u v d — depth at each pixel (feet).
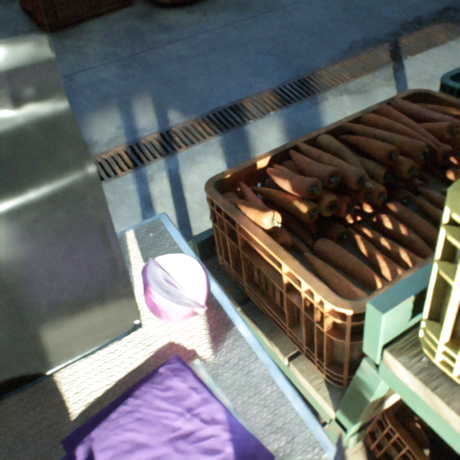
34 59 0.987
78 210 1.187
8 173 1.065
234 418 1.423
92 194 1.183
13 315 1.294
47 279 1.275
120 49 7.556
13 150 1.069
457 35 7.827
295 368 2.250
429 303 1.360
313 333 2.162
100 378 1.549
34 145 1.086
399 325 1.492
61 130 1.108
